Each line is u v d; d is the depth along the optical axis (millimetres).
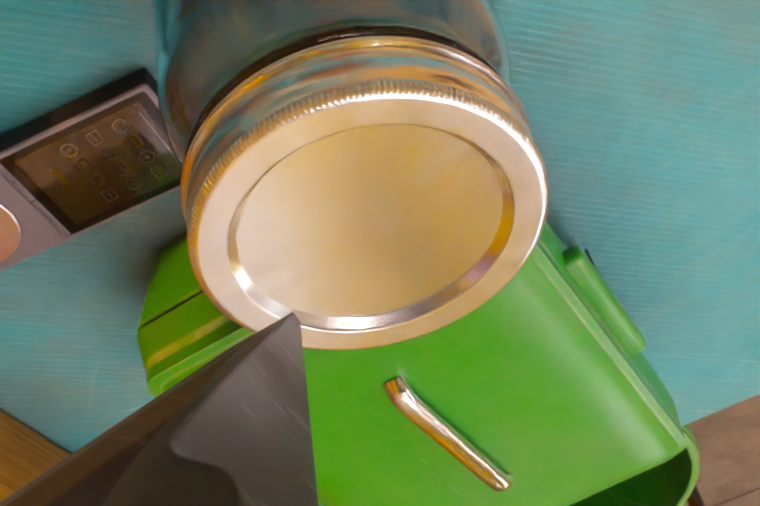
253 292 214
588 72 363
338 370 347
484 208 210
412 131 192
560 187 402
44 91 327
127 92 321
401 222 209
